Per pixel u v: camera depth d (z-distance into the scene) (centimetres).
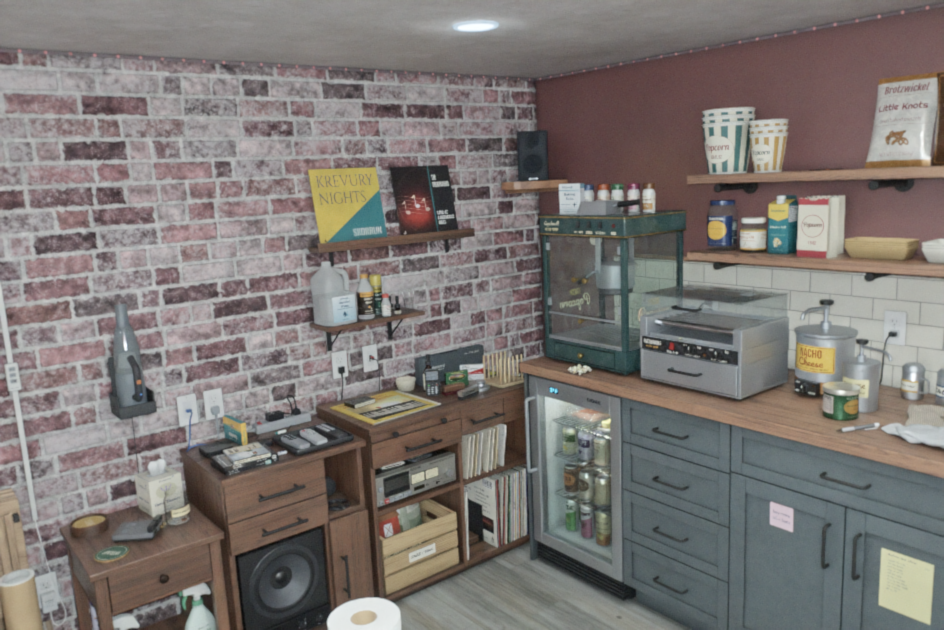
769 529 242.9
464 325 366.1
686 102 311.7
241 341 296.8
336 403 320.3
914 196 249.8
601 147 350.3
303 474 268.7
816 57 268.0
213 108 280.3
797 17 248.2
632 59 326.3
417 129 337.1
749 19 247.8
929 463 199.1
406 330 345.0
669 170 323.1
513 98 369.8
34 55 243.2
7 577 207.5
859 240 248.6
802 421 233.0
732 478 250.1
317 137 308.0
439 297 355.0
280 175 299.8
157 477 261.8
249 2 193.4
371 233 321.1
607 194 314.7
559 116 367.9
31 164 246.4
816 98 270.1
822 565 225.6
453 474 318.0
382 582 299.2
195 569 242.5
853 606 223.8
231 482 251.4
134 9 195.1
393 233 335.1
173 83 270.5
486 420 315.7
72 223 255.3
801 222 260.6
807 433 224.6
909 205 251.4
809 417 236.3
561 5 213.8
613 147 344.8
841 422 230.5
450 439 310.4
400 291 341.4
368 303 315.0
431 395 324.1
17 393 249.5
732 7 227.5
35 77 243.9
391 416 297.4
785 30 271.8
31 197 246.9
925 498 204.1
